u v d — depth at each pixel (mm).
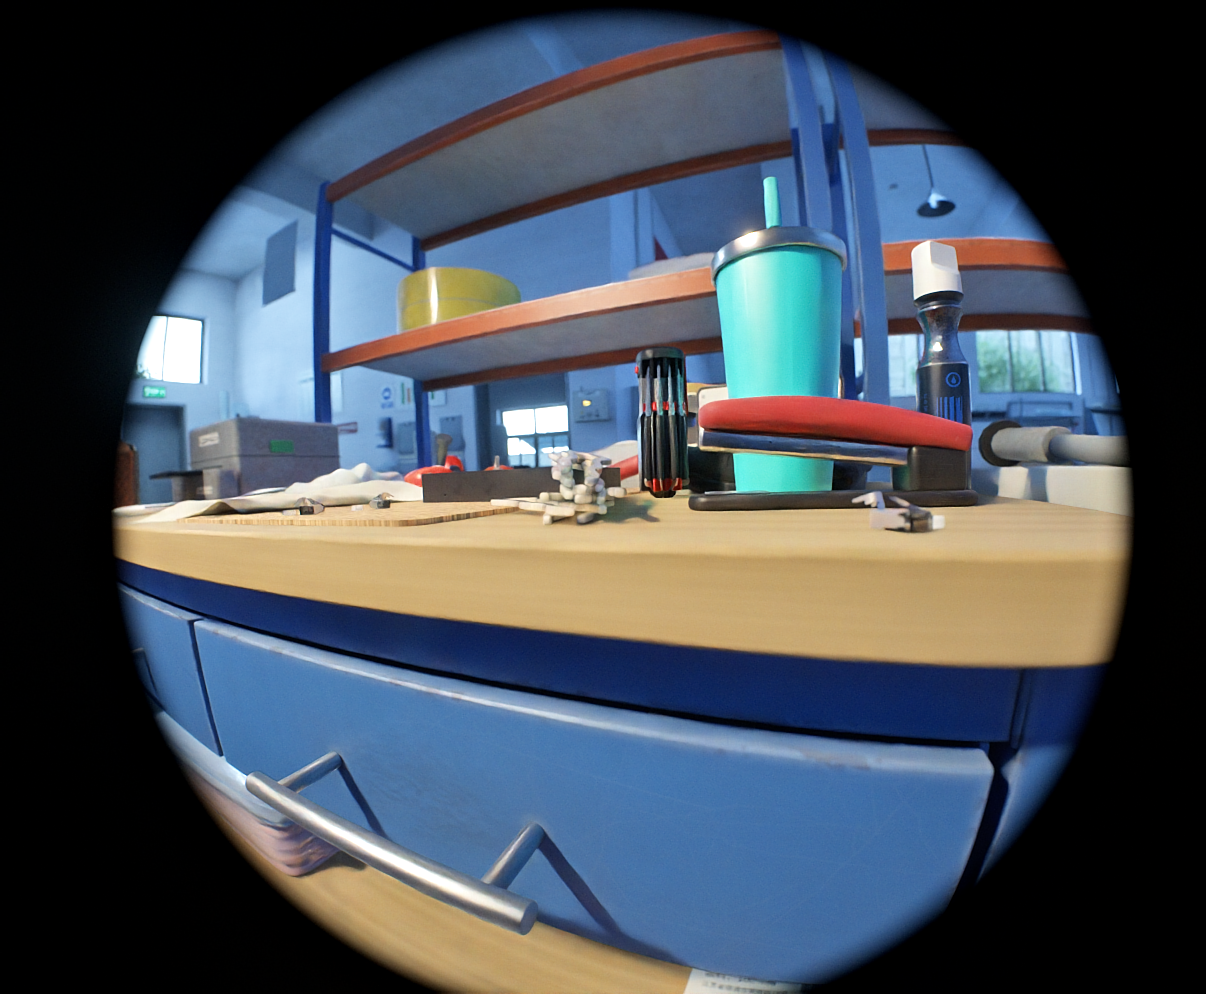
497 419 10082
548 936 532
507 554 141
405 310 1125
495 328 979
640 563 125
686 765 148
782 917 140
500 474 342
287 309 5223
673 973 471
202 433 809
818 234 272
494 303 1152
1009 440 407
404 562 158
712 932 150
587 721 161
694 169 1172
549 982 458
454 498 363
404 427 4610
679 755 148
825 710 144
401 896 583
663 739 150
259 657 239
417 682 194
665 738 150
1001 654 95
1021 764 118
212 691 272
